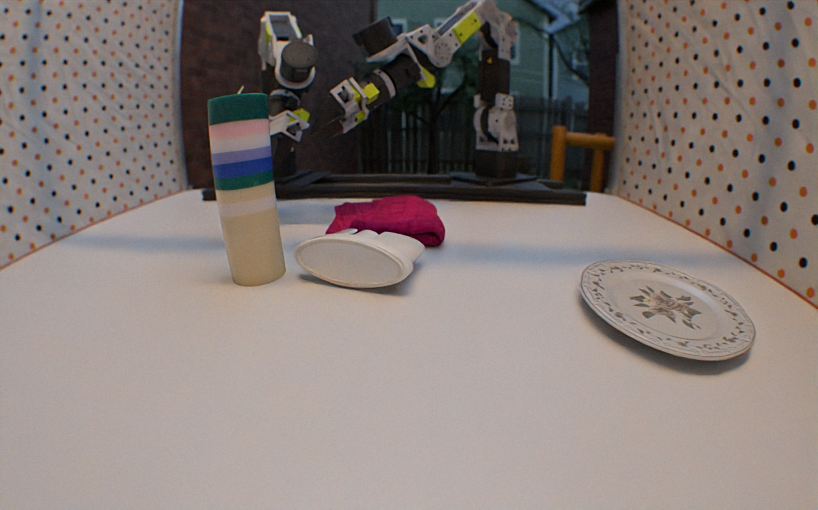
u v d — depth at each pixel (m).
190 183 1.757
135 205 0.724
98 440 0.107
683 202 0.543
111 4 0.443
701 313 0.234
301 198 0.730
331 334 0.242
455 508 0.113
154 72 0.701
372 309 0.279
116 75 0.557
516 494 0.117
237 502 0.104
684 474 0.104
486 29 0.601
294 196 0.726
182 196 0.844
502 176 0.720
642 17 0.573
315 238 0.312
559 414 0.163
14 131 0.286
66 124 0.435
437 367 0.208
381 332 0.246
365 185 0.708
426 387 0.190
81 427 0.109
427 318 0.266
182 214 0.619
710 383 0.160
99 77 0.500
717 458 0.104
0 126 0.243
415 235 0.418
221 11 1.681
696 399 0.151
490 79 0.658
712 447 0.113
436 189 0.698
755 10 0.234
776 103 0.259
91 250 0.399
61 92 0.393
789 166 0.257
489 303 0.289
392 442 0.150
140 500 0.086
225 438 0.139
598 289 0.279
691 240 0.466
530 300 0.292
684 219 0.542
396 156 6.345
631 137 0.740
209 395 0.167
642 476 0.112
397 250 0.301
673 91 0.530
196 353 0.203
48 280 0.278
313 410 0.168
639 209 0.685
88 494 0.073
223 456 0.127
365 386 0.190
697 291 0.268
